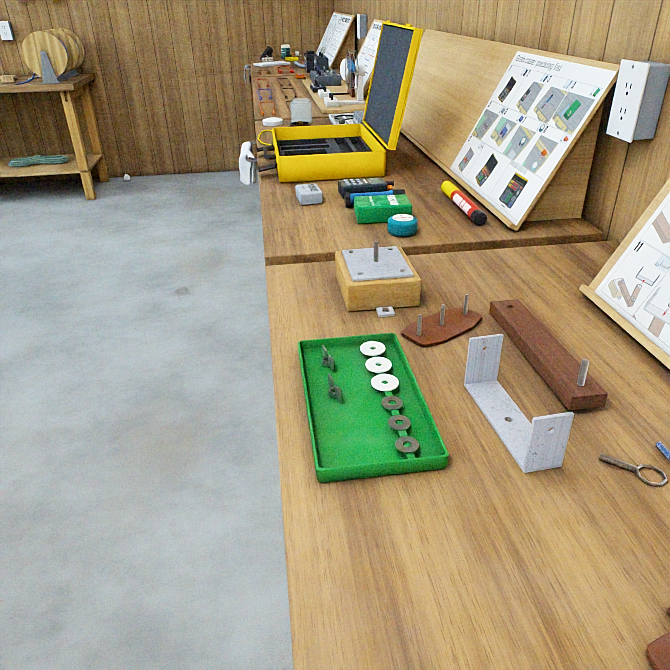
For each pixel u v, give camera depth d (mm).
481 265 980
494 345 659
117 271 3141
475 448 590
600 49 1090
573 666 398
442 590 451
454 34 1759
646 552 477
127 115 4568
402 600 444
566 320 812
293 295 897
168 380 2239
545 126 1126
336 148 1610
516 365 718
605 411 637
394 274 838
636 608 434
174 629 1357
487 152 1308
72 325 2631
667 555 474
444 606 439
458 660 403
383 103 1513
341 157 1414
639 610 433
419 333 772
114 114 4552
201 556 1532
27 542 1583
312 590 453
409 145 1754
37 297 2886
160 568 1503
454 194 1250
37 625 1373
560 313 830
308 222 1182
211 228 3692
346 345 756
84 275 3104
